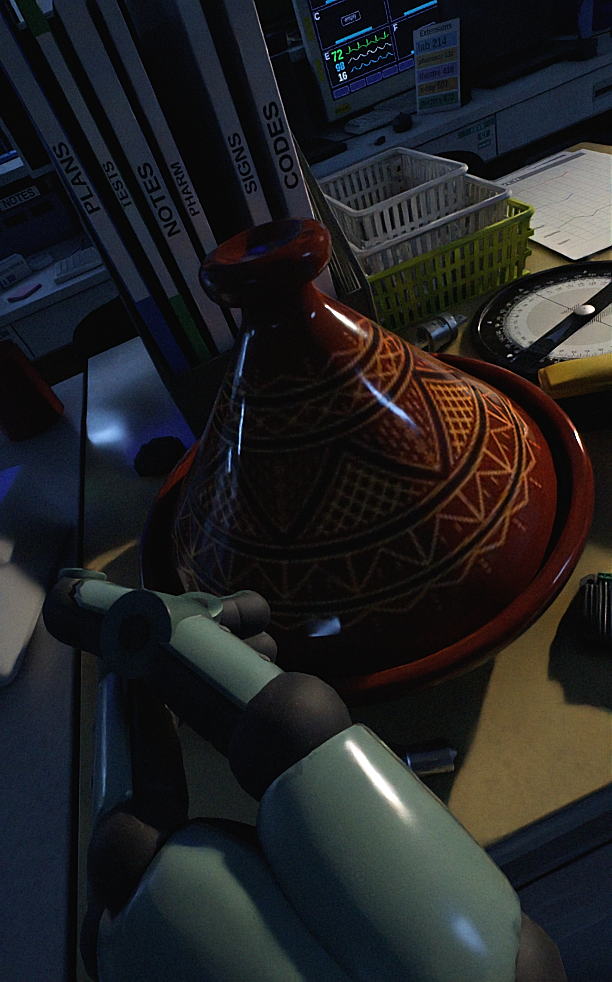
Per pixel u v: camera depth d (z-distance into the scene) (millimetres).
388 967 54
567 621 295
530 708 269
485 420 292
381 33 1725
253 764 71
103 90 333
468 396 297
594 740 251
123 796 75
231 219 495
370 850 60
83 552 460
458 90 1559
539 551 275
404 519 256
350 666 260
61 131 337
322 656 262
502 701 276
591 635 276
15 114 1507
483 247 532
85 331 1275
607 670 271
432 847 61
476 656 241
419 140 1522
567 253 571
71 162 348
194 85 376
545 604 251
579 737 254
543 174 746
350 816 62
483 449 278
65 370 2149
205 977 57
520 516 273
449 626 256
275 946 57
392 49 1756
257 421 260
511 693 277
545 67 1636
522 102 1559
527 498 280
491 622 248
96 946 73
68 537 489
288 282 225
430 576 255
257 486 266
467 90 1603
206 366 458
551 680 276
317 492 255
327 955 57
